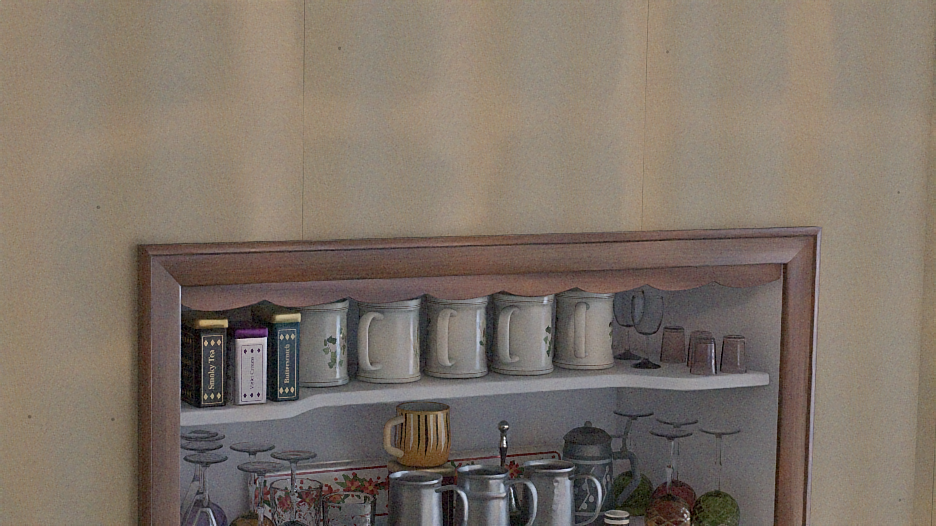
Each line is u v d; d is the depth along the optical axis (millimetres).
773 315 2903
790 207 2877
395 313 2739
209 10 2441
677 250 2777
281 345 2582
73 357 2411
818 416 2942
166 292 2441
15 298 2371
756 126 2834
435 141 2603
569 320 2902
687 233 2773
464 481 2819
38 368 2393
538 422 3115
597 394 3159
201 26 2439
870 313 2966
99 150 2397
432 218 2613
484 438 3074
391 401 2711
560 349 2917
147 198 2432
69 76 2371
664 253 2768
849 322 2949
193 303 2476
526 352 2836
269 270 2501
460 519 2826
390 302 2601
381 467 2990
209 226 2473
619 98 2724
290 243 2502
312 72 2513
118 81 2399
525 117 2660
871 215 2946
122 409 2447
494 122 2640
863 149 2926
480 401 3063
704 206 2808
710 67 2787
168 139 2436
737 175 2828
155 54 2416
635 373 2883
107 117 2397
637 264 2754
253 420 2546
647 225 2768
